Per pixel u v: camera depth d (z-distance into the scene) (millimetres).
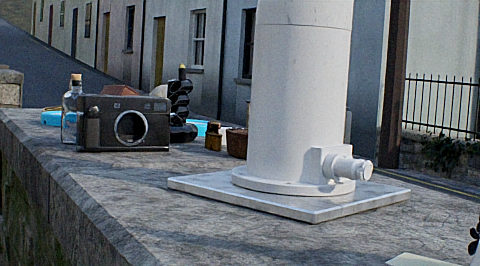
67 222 641
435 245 495
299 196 595
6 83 4126
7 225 1307
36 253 974
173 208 567
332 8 597
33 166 866
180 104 1054
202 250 449
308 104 602
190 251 445
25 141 978
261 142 621
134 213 540
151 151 915
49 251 822
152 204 577
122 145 889
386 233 525
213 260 428
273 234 499
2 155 1452
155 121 908
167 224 511
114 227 506
